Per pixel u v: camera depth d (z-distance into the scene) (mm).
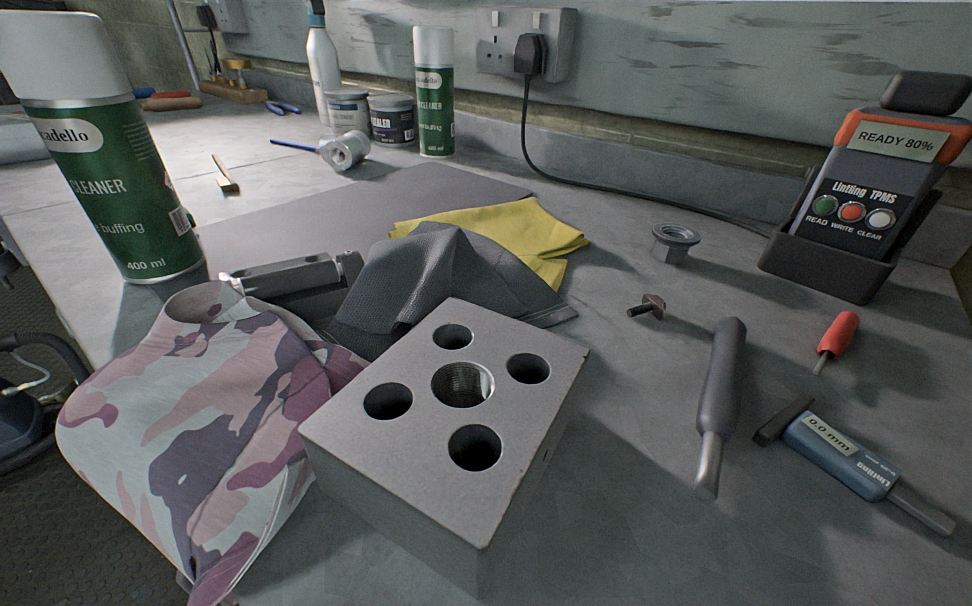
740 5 448
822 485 220
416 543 172
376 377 206
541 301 346
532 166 639
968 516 208
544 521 198
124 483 211
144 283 346
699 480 205
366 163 670
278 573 176
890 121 314
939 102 295
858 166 337
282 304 291
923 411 266
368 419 184
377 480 160
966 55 368
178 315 221
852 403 270
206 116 919
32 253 392
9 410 1080
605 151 612
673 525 199
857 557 190
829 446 225
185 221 355
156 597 900
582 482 216
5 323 1644
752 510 207
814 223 374
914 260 448
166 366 227
